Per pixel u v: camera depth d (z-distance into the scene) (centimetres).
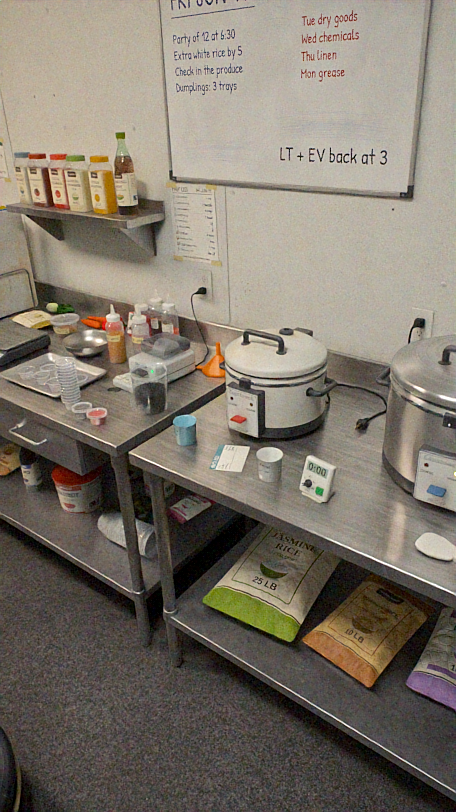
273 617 188.3
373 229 182.5
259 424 168.4
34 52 240.2
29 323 260.8
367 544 134.4
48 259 287.6
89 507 250.0
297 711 196.6
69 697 204.0
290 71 178.1
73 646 222.7
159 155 221.8
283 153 189.8
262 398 165.9
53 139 253.1
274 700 200.4
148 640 220.0
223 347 235.4
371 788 174.4
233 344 176.7
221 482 157.3
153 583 213.9
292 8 170.6
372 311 193.4
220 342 235.4
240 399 168.5
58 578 254.1
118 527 226.6
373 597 193.2
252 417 168.3
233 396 169.7
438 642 178.3
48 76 240.7
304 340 173.9
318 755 183.5
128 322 252.0
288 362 164.4
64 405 199.1
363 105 169.0
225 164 204.6
